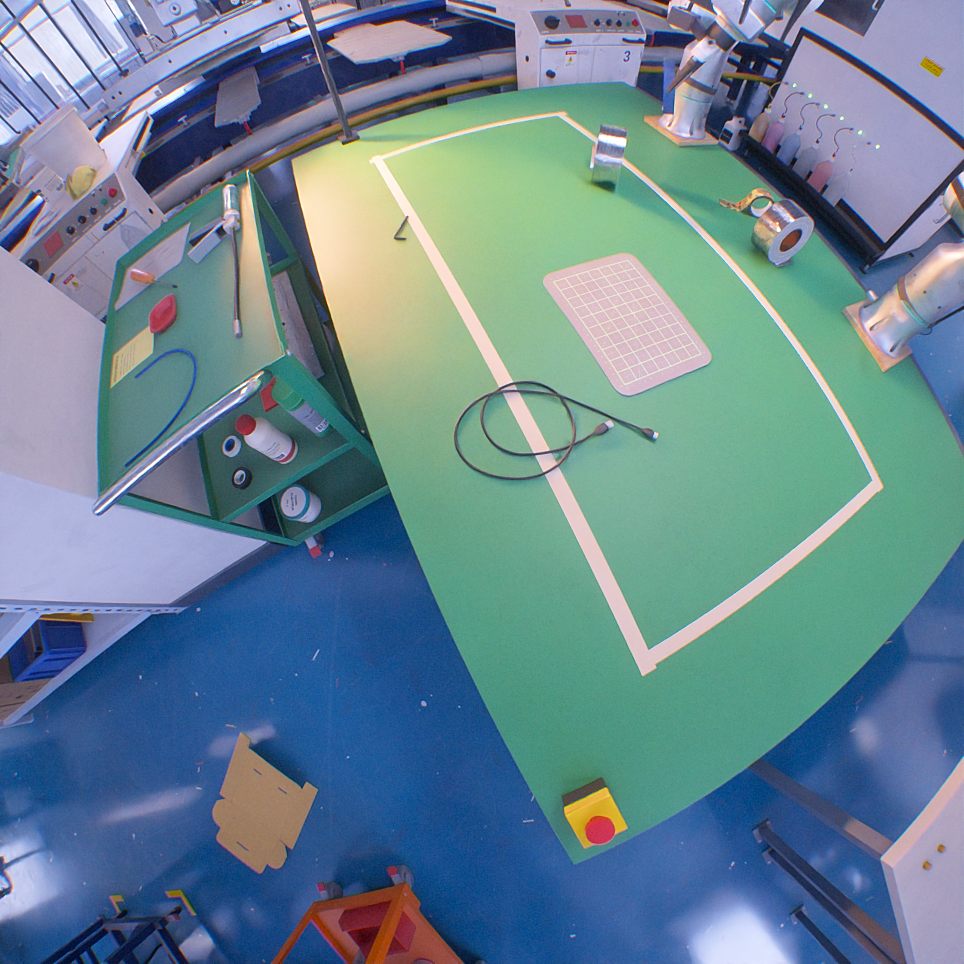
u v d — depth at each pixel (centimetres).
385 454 57.2
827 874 92.7
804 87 119.8
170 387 52.8
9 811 87.4
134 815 100.1
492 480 56.1
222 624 125.0
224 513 82.1
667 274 65.5
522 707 48.7
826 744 109.8
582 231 68.2
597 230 68.4
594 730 47.7
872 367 61.4
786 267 67.4
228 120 83.6
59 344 48.1
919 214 111.5
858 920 45.1
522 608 51.9
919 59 59.8
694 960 86.7
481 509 55.1
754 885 95.7
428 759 114.6
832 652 48.7
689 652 49.9
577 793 44.3
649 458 56.6
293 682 120.5
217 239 60.4
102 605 83.9
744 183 75.6
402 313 63.5
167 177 118.5
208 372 53.0
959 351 157.4
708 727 47.1
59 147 50.5
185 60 52.5
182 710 115.7
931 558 51.4
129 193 71.4
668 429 57.7
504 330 62.1
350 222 70.7
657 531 54.0
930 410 59.3
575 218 69.3
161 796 104.6
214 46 53.9
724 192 73.8
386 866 103.3
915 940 24.6
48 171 57.4
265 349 53.5
